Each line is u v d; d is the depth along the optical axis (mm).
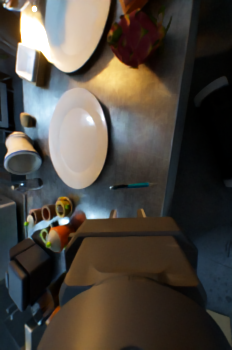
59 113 436
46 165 518
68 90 421
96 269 76
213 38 908
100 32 328
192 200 1071
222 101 740
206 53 935
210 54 924
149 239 99
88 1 347
